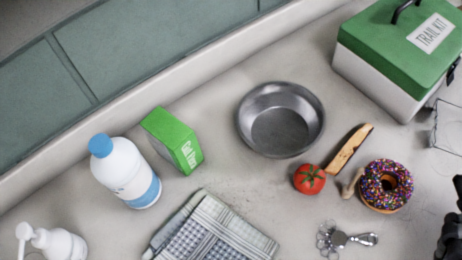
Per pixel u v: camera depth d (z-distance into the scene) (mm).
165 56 611
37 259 539
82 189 609
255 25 669
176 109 685
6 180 539
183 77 656
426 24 574
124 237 550
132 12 493
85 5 435
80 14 440
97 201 592
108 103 599
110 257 533
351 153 562
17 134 512
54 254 463
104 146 424
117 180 454
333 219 527
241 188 577
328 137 610
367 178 513
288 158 558
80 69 510
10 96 453
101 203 590
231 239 513
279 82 617
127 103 611
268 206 554
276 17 689
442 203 510
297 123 629
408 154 570
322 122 566
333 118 631
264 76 706
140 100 627
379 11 604
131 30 519
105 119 604
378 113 625
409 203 521
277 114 645
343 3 804
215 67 694
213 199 553
